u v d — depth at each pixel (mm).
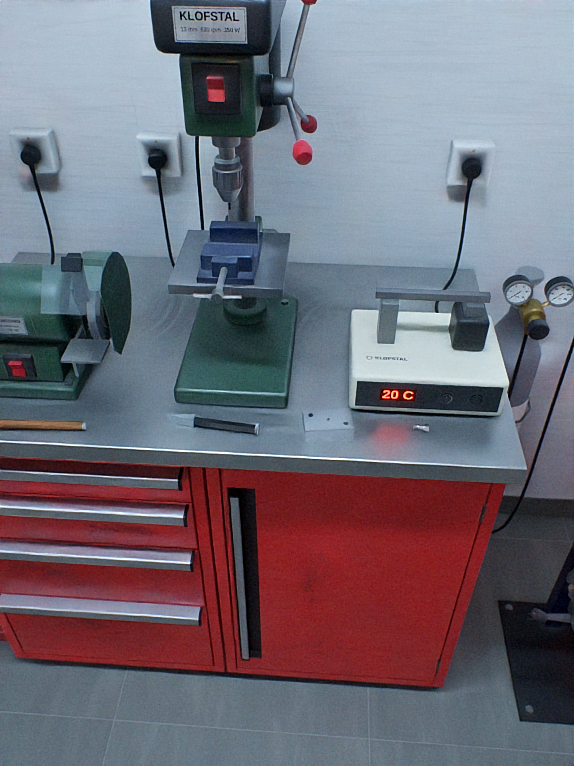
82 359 1070
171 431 1152
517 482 1108
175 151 1397
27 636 1625
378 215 1495
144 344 1336
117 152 1445
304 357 1306
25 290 1104
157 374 1266
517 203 1455
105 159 1457
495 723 1615
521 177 1418
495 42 1258
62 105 1389
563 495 2027
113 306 1144
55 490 1268
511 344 1513
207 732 1599
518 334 1505
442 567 1335
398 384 1134
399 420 1173
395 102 1339
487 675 1704
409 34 1260
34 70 1349
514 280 1368
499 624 1810
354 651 1563
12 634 1624
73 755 1560
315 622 1496
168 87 1351
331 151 1411
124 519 1259
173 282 1070
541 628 1793
